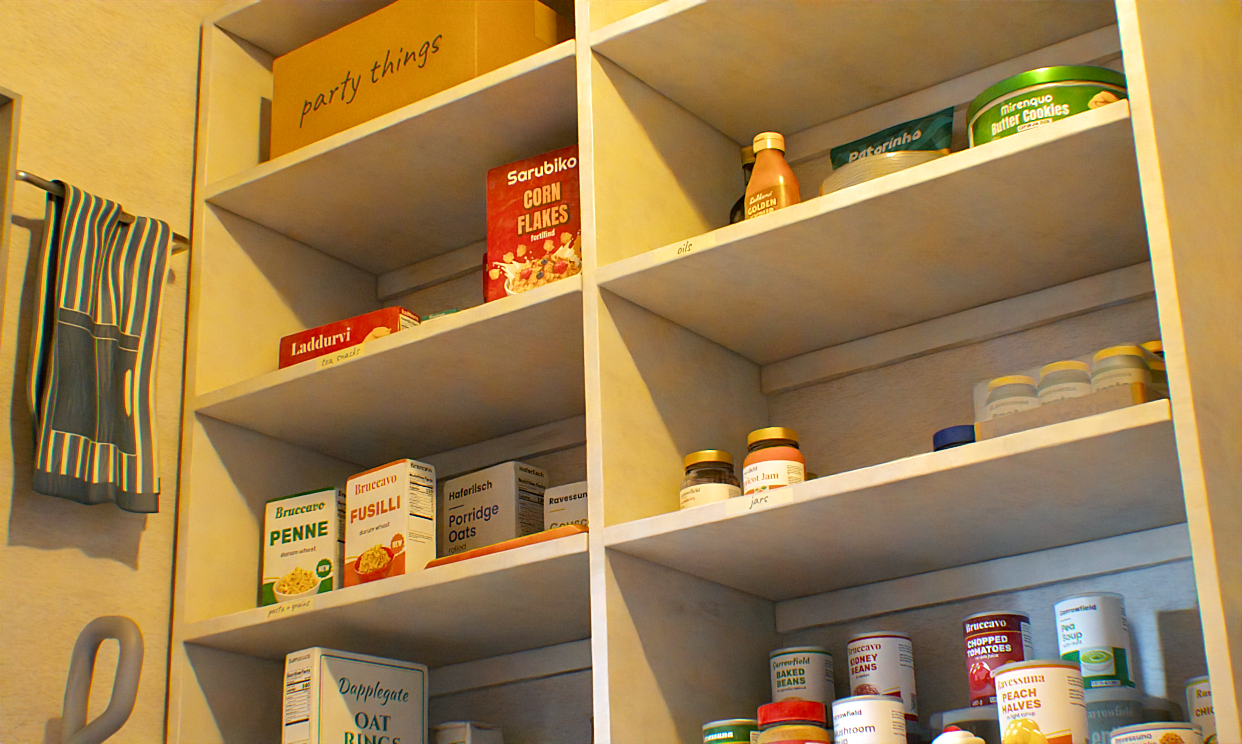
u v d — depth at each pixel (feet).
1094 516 7.054
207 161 9.248
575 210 8.258
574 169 8.326
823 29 7.877
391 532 8.313
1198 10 7.138
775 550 7.344
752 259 7.398
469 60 8.554
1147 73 6.440
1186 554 7.126
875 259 7.439
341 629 8.314
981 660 7.100
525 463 9.210
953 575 7.658
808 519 6.959
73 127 8.796
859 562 7.557
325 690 8.011
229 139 9.407
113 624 7.620
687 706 7.415
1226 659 5.743
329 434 9.156
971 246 7.355
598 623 7.136
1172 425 6.094
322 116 9.086
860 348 8.201
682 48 7.981
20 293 8.328
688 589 7.611
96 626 7.687
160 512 8.678
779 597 8.051
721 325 8.026
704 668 7.572
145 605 8.484
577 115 8.495
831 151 8.409
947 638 7.672
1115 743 6.058
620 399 7.535
